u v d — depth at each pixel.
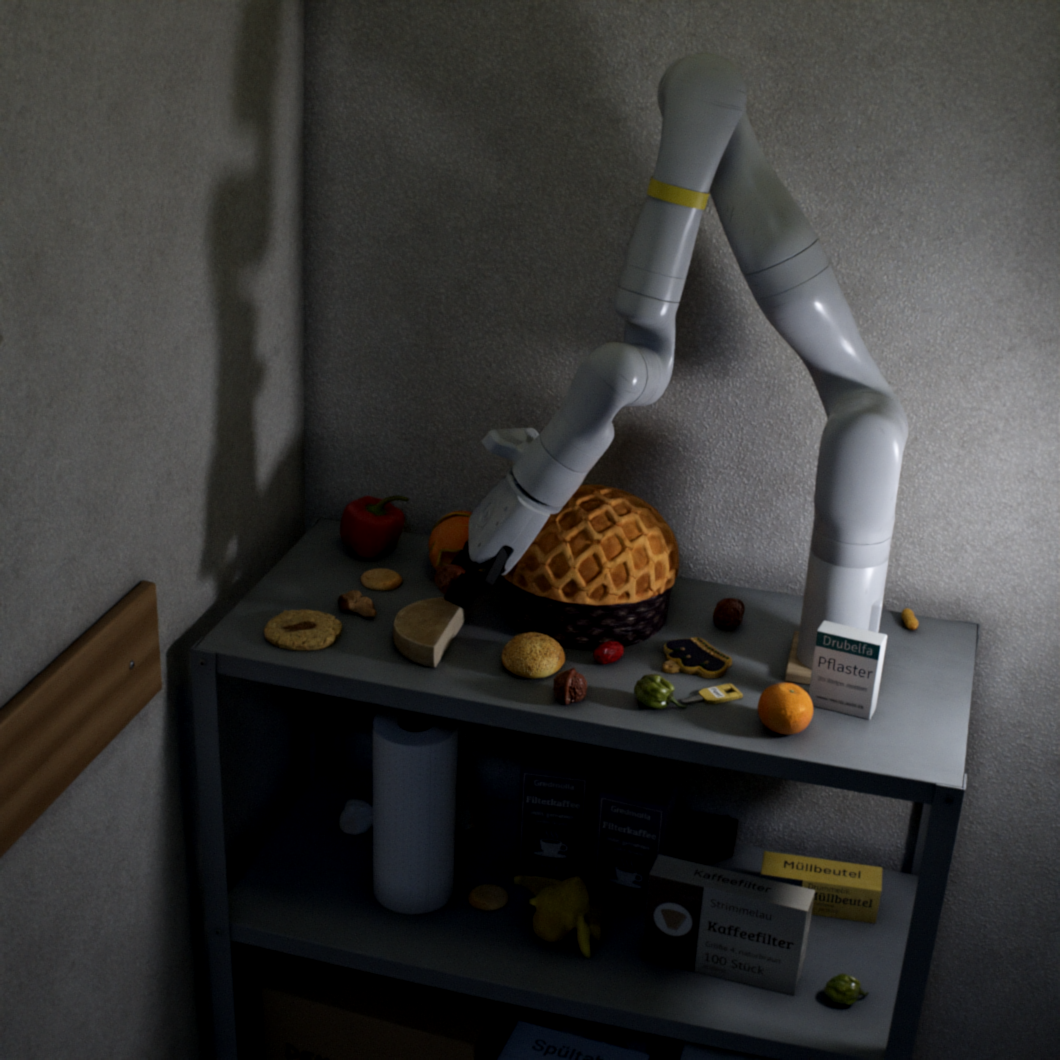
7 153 1.476
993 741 2.231
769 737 1.867
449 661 1.978
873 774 1.815
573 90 2.023
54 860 1.768
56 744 1.699
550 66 2.018
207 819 2.063
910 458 2.105
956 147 1.940
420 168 2.109
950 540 2.134
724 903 2.044
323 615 2.039
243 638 1.996
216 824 2.062
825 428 1.872
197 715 2.002
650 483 2.204
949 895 2.342
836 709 1.923
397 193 2.130
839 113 1.958
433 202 2.123
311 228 2.177
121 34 1.637
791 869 2.219
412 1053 2.201
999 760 2.240
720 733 1.869
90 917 1.870
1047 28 1.862
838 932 2.188
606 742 1.880
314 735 2.431
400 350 2.215
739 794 2.359
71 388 1.660
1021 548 2.115
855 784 1.825
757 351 2.098
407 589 2.138
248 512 2.152
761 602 2.165
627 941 2.148
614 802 2.151
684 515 2.210
